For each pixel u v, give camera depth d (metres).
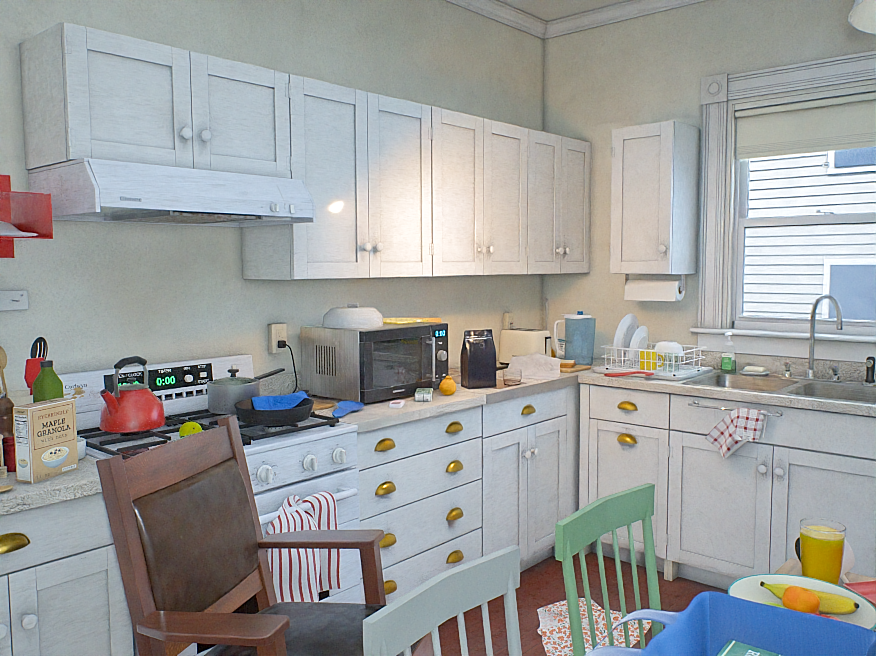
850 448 2.885
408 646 1.250
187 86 2.357
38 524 1.826
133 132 2.243
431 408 2.851
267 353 3.022
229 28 2.818
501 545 3.291
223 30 2.800
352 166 2.897
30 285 2.341
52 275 2.389
